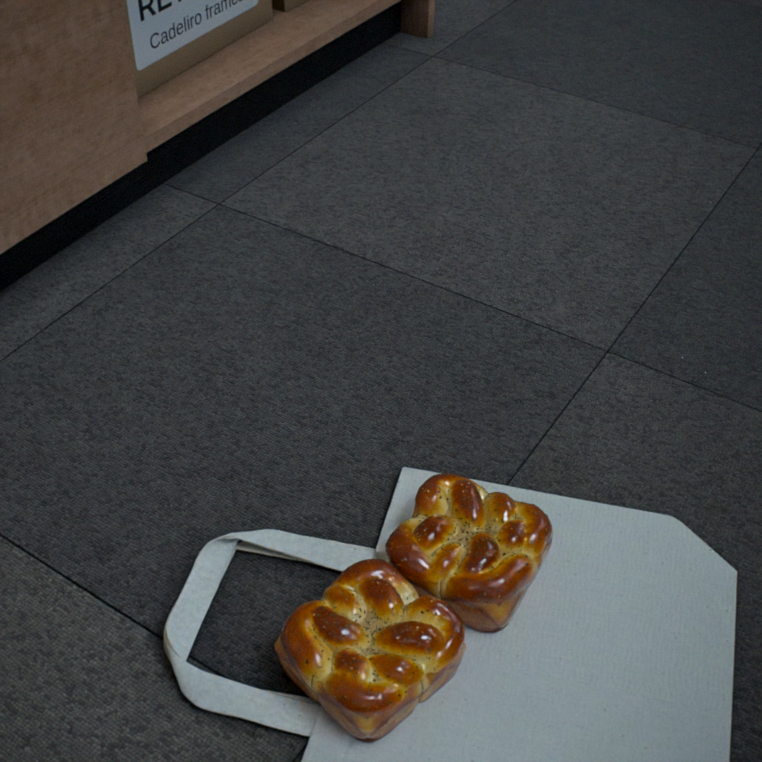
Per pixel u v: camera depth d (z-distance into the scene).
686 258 1.128
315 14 1.369
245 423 0.937
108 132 1.037
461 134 1.335
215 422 0.938
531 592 0.786
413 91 1.428
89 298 1.078
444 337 1.027
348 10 1.379
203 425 0.935
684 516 0.853
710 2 1.687
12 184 0.955
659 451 0.909
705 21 1.625
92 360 1.003
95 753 0.695
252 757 0.694
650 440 0.919
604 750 0.687
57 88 0.954
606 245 1.146
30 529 0.844
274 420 0.940
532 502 0.854
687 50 1.539
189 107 1.169
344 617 0.709
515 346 1.016
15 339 1.028
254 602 0.791
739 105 1.404
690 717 0.705
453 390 0.969
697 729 0.697
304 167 1.273
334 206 1.206
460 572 0.744
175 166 1.255
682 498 0.868
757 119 1.374
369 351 1.011
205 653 0.756
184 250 1.141
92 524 0.849
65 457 0.906
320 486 0.880
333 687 0.675
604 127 1.351
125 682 0.737
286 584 0.804
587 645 0.749
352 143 1.318
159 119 1.148
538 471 0.892
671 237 1.158
